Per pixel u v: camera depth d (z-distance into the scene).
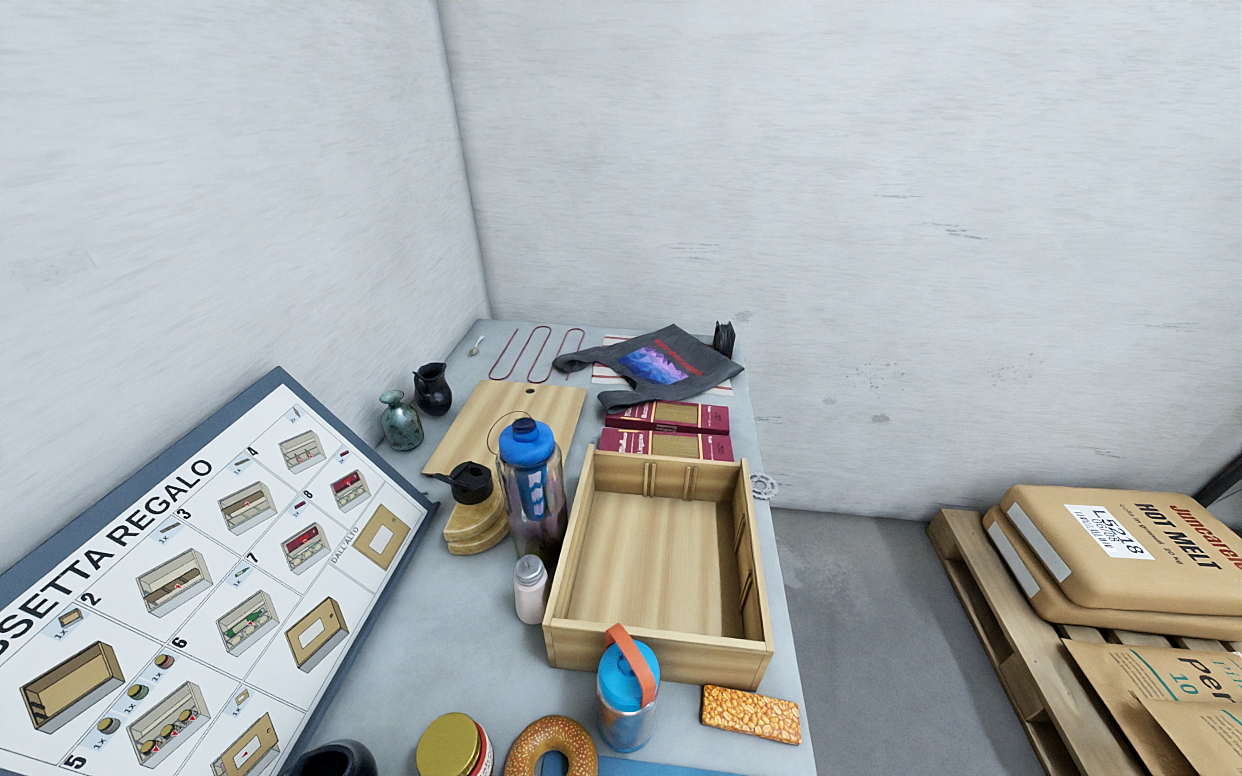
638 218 1.284
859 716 1.325
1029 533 1.462
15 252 0.407
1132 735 1.140
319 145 0.739
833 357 1.483
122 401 0.497
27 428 0.424
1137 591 1.251
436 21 1.048
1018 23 0.967
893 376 1.503
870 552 1.768
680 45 1.046
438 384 0.981
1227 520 1.729
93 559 0.442
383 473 0.750
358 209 0.842
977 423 1.580
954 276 1.292
